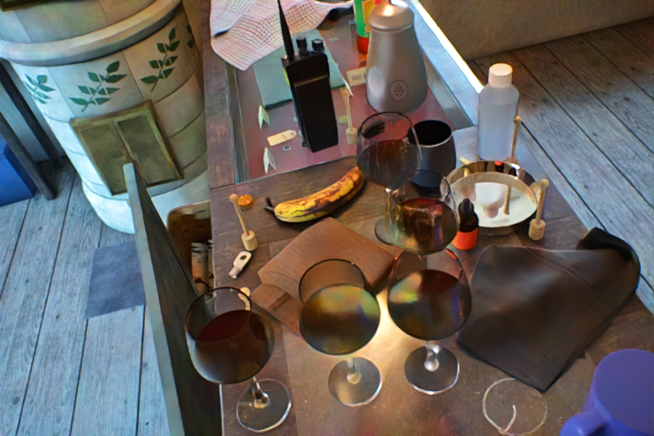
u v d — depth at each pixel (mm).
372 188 949
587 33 2887
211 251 2083
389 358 715
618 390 542
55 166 2694
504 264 765
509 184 904
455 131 1026
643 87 2502
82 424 1717
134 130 1951
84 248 2278
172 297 1139
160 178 2110
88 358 1888
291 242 856
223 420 690
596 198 2072
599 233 770
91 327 1981
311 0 1421
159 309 958
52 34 1696
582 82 2594
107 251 2242
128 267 2162
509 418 639
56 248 2302
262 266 860
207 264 2075
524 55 2824
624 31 2848
